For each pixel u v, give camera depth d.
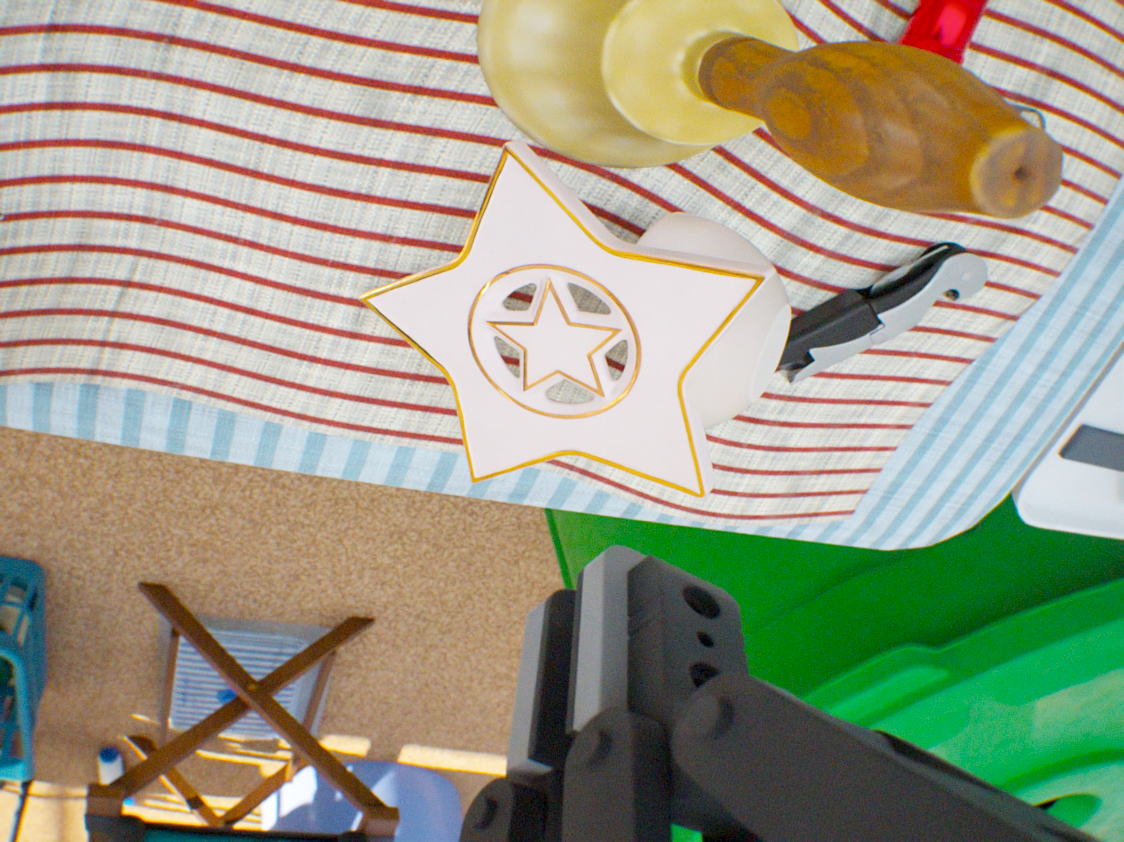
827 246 0.271
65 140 0.207
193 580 1.436
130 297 0.239
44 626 1.421
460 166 0.235
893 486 0.345
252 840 1.076
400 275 0.252
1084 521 0.415
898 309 0.275
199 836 1.053
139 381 0.256
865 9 0.224
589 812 0.086
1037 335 0.311
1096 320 0.312
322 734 1.762
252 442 0.279
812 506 0.341
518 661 1.712
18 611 1.338
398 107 0.222
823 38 0.228
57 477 1.261
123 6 0.189
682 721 0.084
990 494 0.361
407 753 1.854
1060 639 0.499
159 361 0.253
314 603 1.517
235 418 0.272
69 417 0.261
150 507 1.328
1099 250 0.291
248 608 1.498
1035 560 0.581
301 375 0.266
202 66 0.204
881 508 0.352
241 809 1.583
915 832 0.053
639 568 0.125
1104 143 0.262
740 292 0.197
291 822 1.719
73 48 0.192
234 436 0.276
